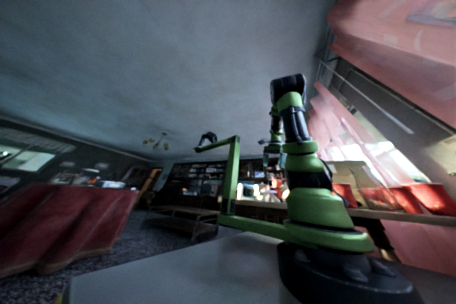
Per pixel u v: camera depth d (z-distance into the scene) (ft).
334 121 3.981
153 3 3.234
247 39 3.804
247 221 0.868
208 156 15.249
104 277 0.529
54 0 3.328
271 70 4.648
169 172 16.481
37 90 6.664
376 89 2.796
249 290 0.524
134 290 0.474
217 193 10.860
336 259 0.542
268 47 3.959
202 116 7.695
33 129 10.833
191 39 3.919
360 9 2.049
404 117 2.316
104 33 3.951
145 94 6.316
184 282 0.539
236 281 0.574
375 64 2.183
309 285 0.482
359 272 0.473
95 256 3.355
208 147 1.963
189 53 4.313
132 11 3.411
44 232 2.804
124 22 3.650
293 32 3.562
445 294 0.607
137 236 5.305
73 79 5.777
